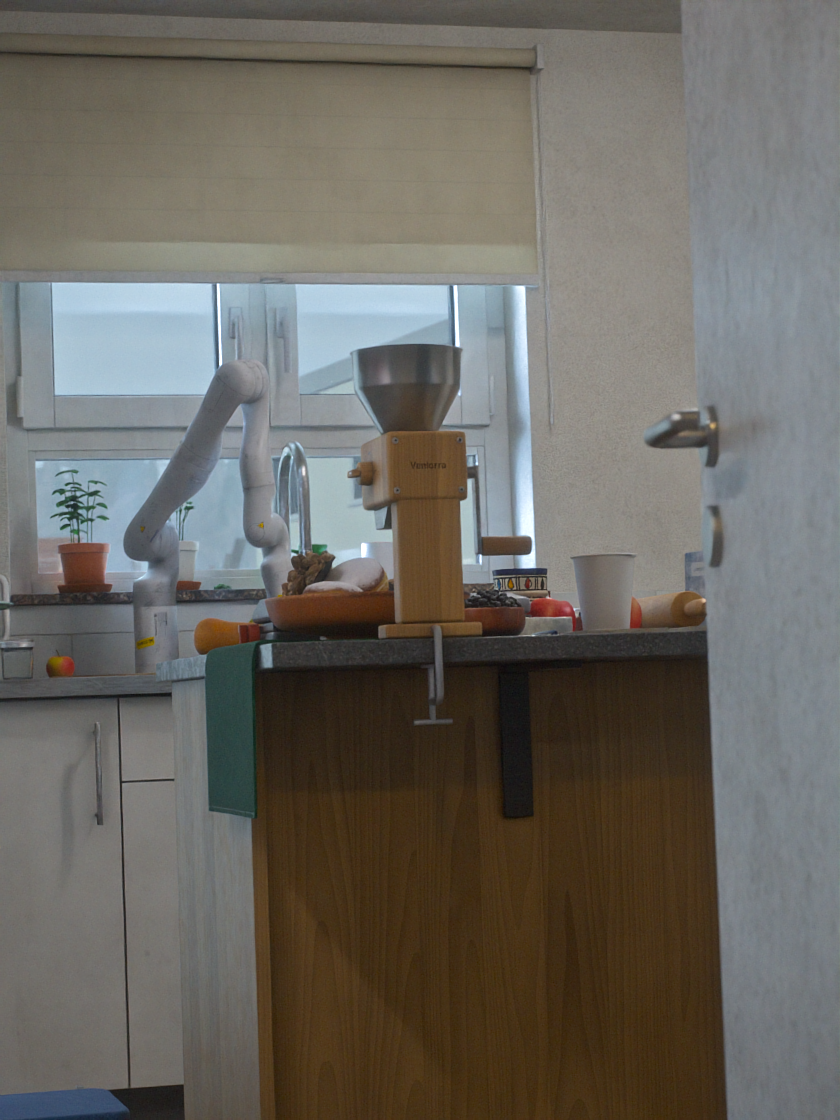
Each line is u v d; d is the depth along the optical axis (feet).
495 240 19.360
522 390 19.573
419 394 10.186
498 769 11.051
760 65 6.382
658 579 19.578
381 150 19.189
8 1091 16.246
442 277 19.207
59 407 19.005
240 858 10.953
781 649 6.352
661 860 11.210
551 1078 11.022
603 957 11.116
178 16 18.909
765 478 6.475
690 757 11.275
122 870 16.581
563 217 19.572
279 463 18.561
